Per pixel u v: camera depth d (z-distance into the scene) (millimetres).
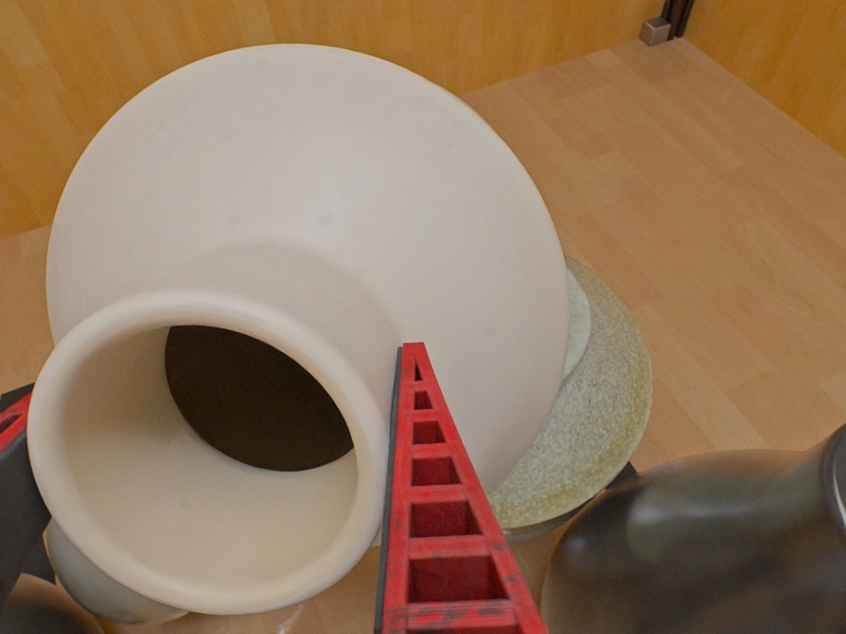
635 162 767
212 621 483
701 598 245
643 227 703
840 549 188
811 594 206
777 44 783
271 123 124
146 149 129
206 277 91
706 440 551
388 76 133
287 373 278
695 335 616
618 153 778
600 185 746
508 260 134
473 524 71
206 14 643
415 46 776
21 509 93
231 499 123
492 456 150
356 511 94
